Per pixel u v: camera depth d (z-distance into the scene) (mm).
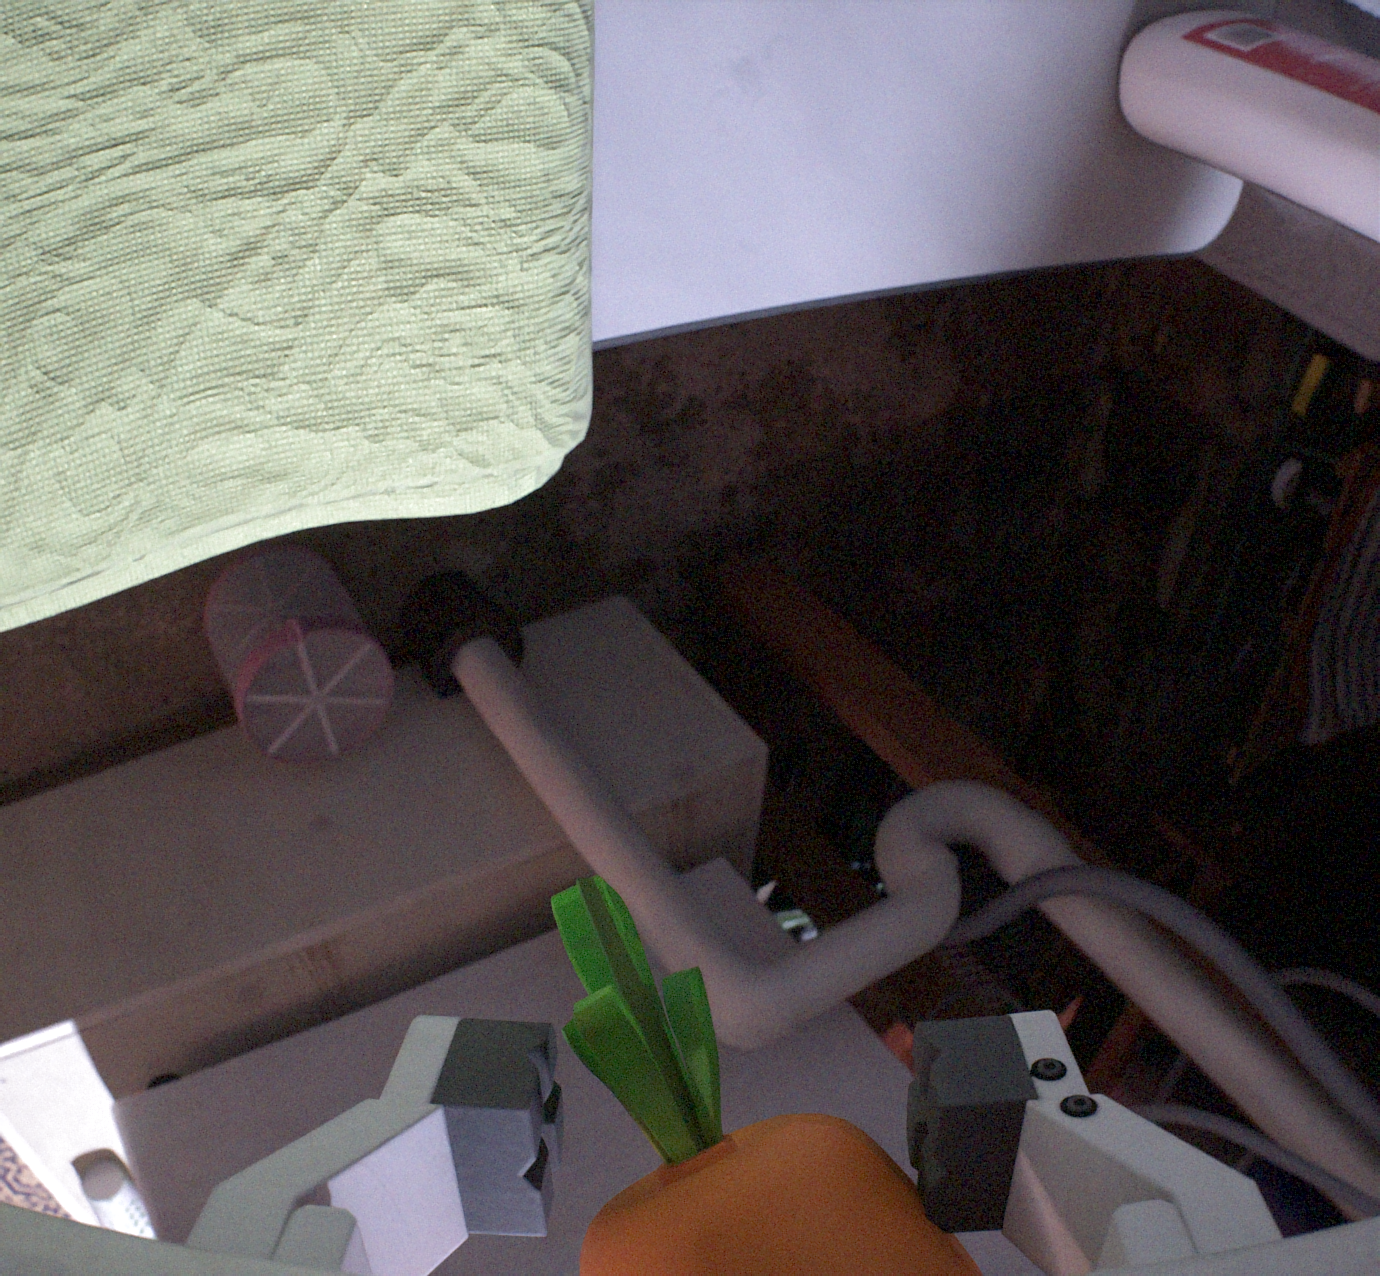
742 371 1377
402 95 223
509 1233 106
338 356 255
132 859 1040
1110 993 2896
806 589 1502
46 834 1049
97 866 1027
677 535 1473
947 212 372
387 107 224
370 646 1090
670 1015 112
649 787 1175
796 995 923
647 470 1384
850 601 1750
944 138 351
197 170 216
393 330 255
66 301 215
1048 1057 105
